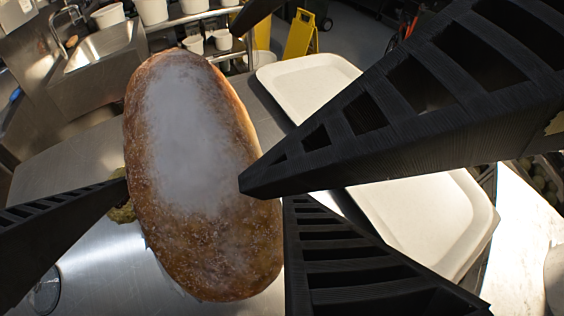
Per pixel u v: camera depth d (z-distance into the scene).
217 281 0.078
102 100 0.589
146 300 0.178
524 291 0.181
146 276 0.193
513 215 0.265
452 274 0.178
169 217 0.075
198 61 0.099
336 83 0.393
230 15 1.649
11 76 0.561
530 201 0.279
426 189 0.260
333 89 0.381
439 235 0.221
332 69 0.423
